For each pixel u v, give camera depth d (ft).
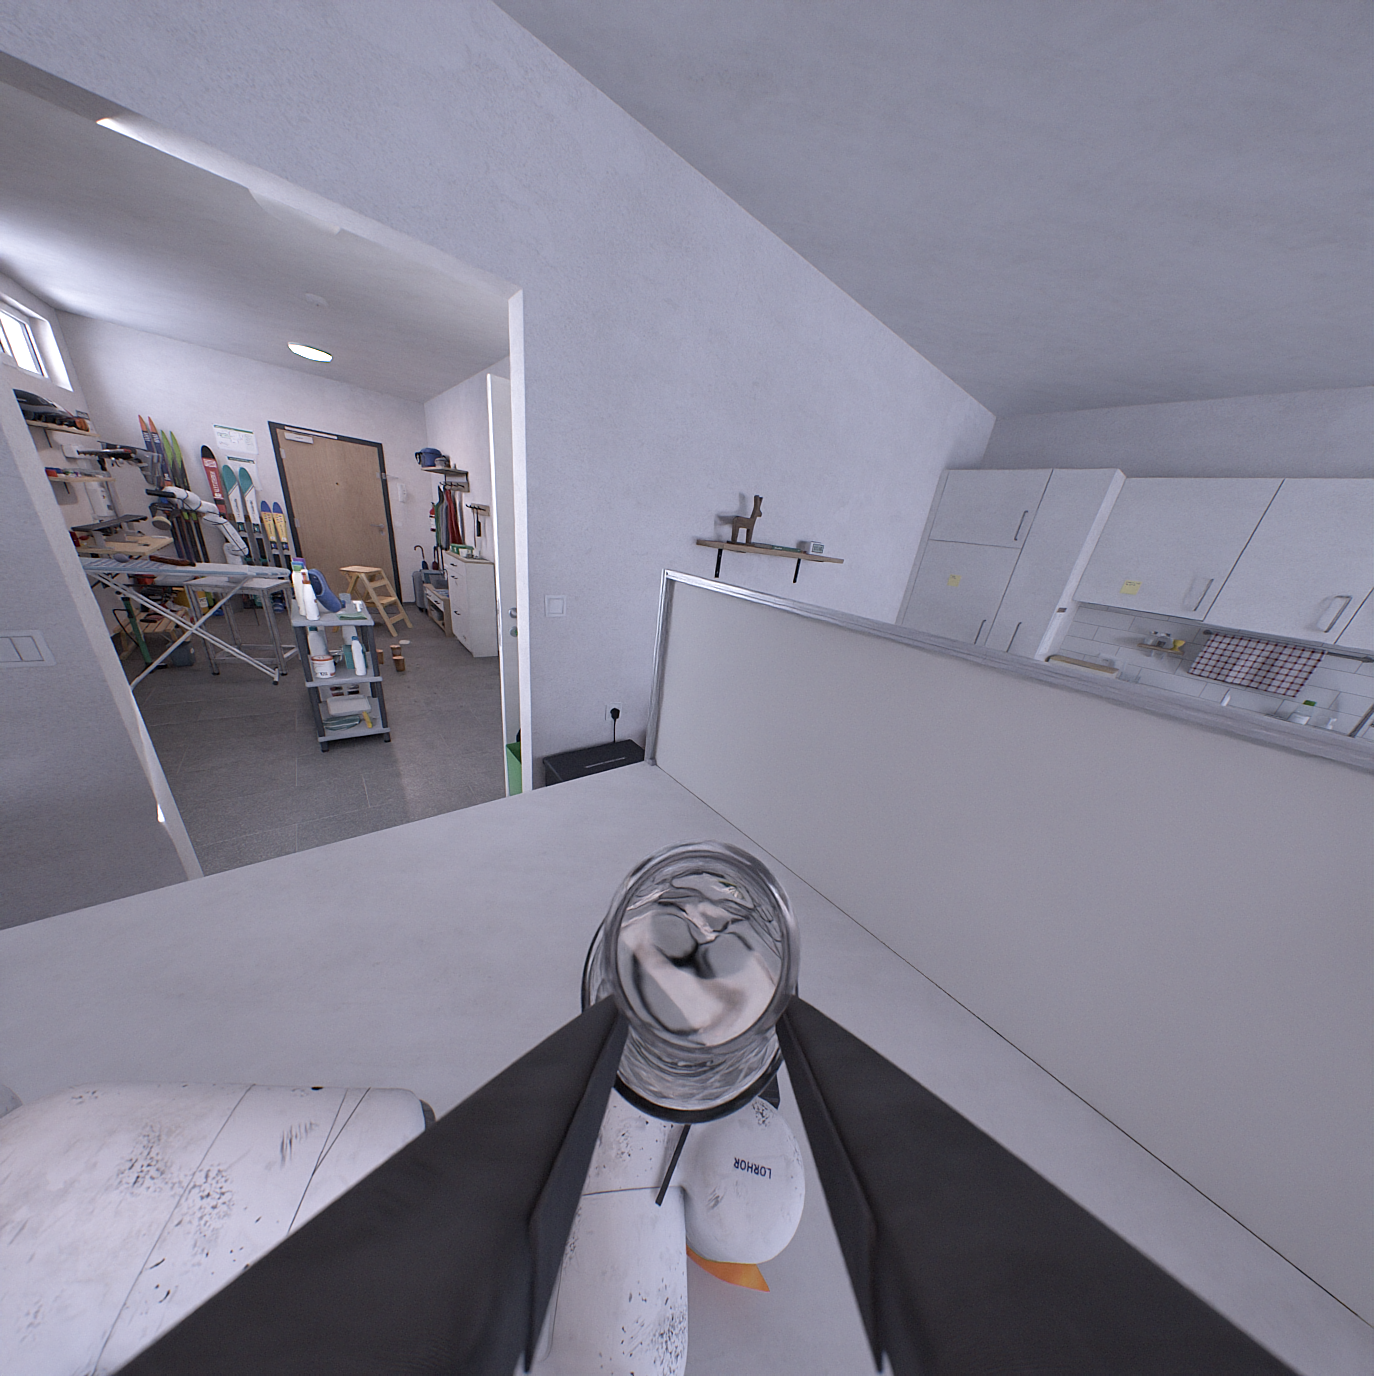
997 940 2.240
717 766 3.713
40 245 8.721
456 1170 0.216
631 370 4.978
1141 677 9.320
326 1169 0.645
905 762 2.461
